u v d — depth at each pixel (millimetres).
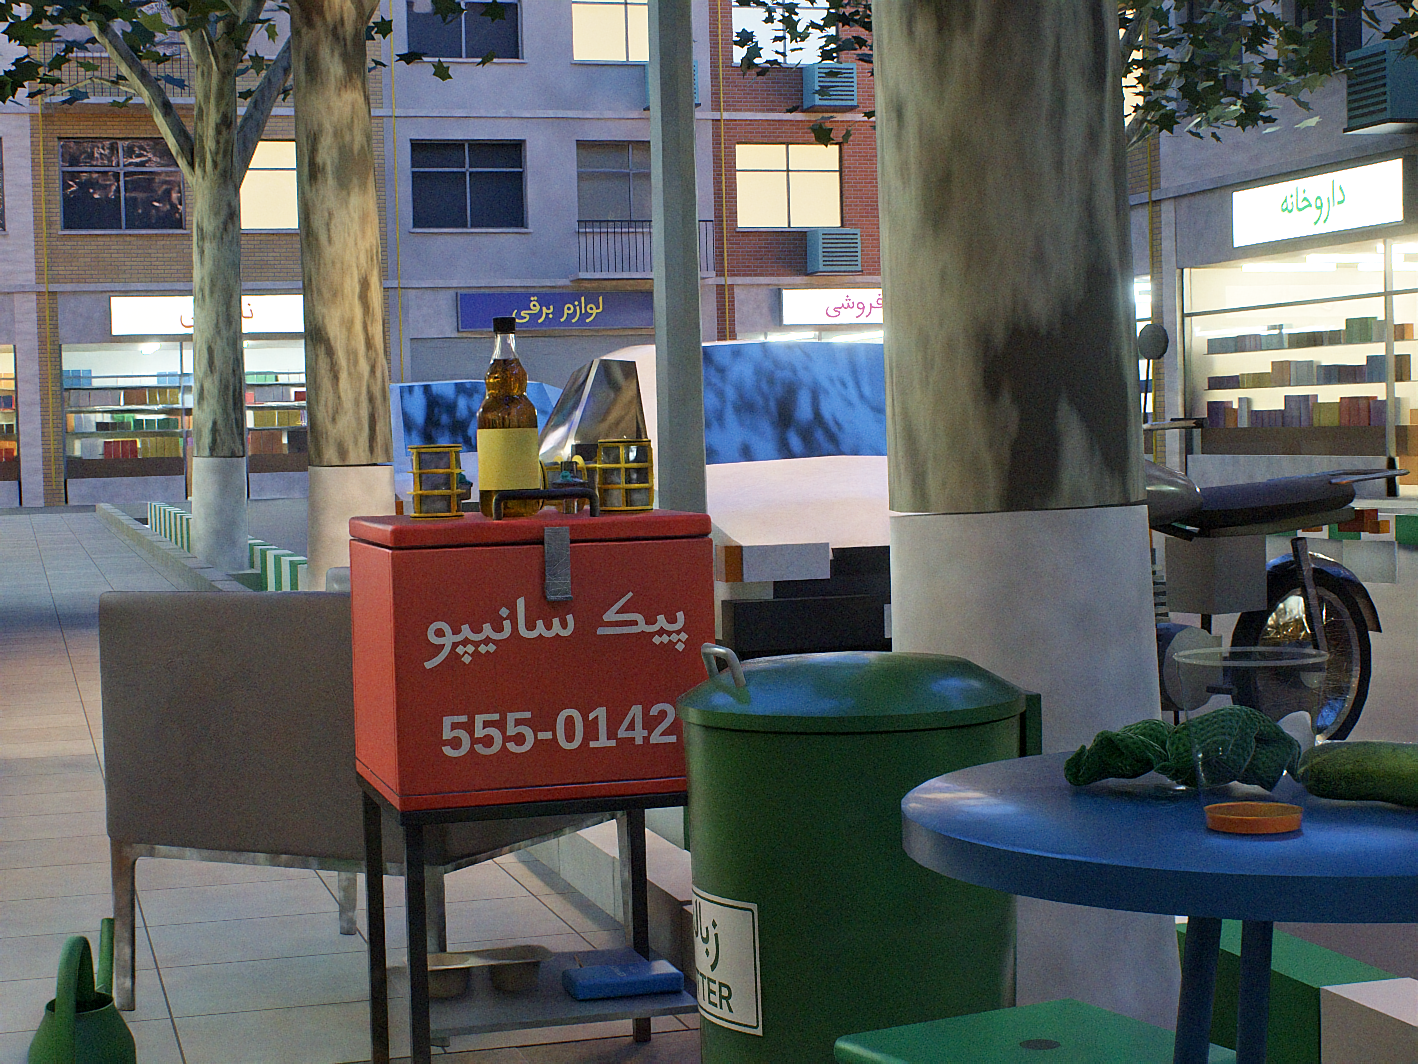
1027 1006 2236
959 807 1586
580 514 3512
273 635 3908
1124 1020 2174
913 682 2499
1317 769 1549
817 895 2469
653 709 3391
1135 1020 2173
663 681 3394
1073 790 1644
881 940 2466
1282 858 1373
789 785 2469
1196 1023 1525
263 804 3935
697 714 2540
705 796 2553
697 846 2584
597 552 3360
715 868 2546
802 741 2459
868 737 2449
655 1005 3431
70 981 3203
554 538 3329
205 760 3984
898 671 2520
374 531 3420
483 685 3322
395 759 3316
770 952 2496
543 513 3595
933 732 2465
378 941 3697
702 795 2558
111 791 4090
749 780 2493
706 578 3406
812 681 2501
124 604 4054
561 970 3669
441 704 3307
